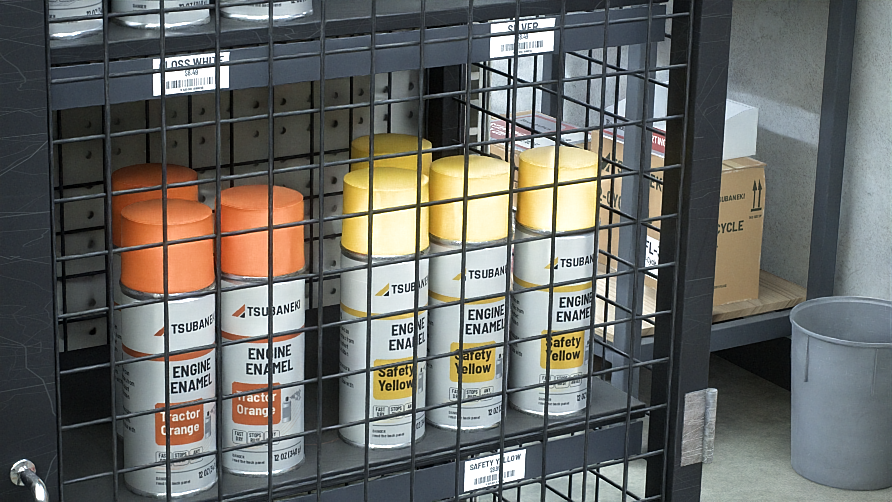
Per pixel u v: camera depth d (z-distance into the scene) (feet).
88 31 4.641
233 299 5.047
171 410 4.974
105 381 5.731
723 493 12.069
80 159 5.890
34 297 4.507
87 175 5.914
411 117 6.414
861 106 12.673
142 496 5.048
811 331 12.514
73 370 4.633
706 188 5.389
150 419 4.984
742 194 12.667
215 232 5.062
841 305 12.552
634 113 11.818
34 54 4.363
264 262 5.010
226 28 4.759
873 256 12.764
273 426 5.136
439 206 5.324
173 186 4.639
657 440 5.663
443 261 5.350
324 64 4.742
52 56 4.548
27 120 4.393
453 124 6.375
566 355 5.522
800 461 12.298
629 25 5.304
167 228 4.848
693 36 5.272
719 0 5.250
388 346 5.260
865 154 12.701
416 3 5.073
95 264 5.999
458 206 5.295
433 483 5.368
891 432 12.056
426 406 5.160
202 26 4.773
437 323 5.407
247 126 6.133
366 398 5.043
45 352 4.555
